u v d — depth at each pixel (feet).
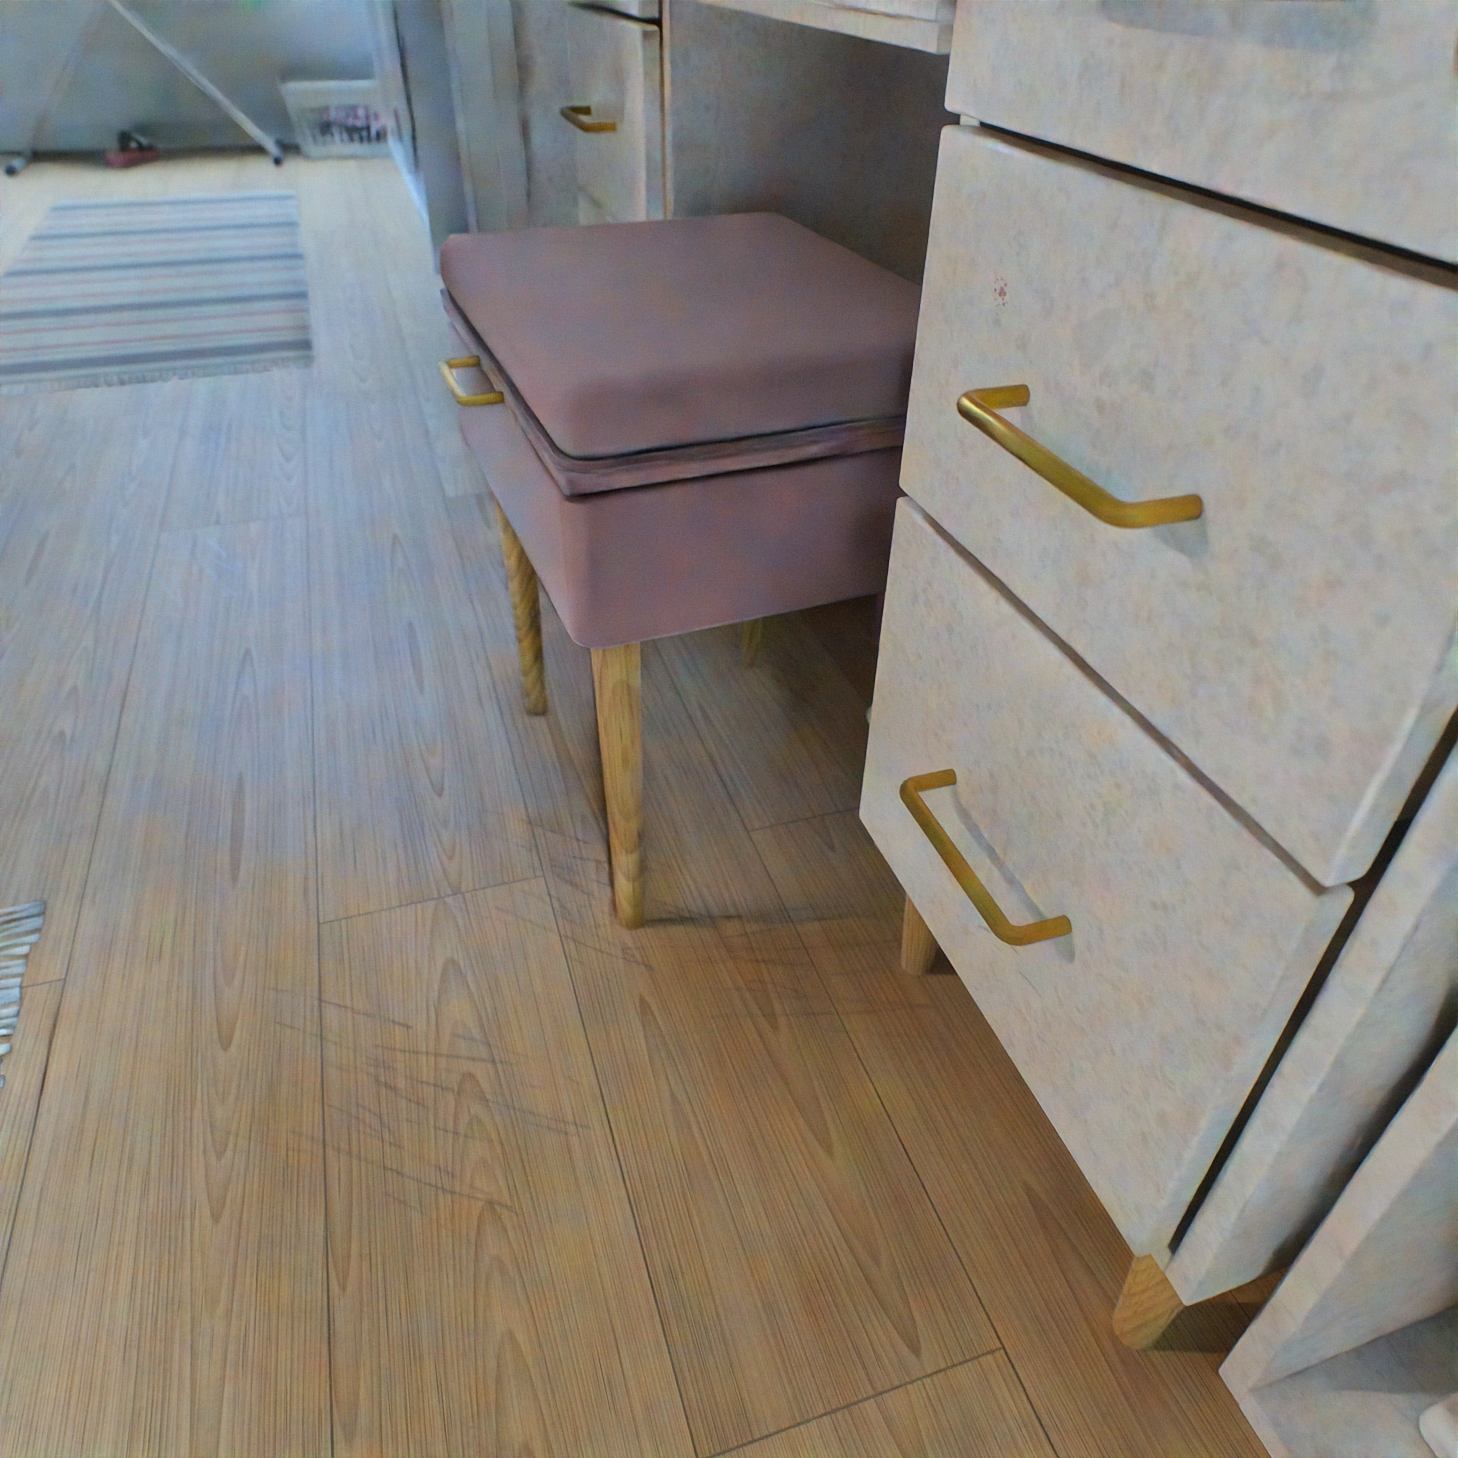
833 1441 1.962
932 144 3.489
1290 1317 1.671
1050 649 1.628
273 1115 2.474
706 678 3.933
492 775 3.468
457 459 5.480
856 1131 2.467
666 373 2.016
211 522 4.868
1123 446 1.380
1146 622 1.399
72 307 7.392
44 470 5.287
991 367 1.643
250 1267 2.196
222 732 3.625
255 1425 1.967
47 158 11.860
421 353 6.796
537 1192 2.336
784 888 3.084
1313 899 1.212
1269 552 1.177
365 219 9.752
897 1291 2.180
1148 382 1.314
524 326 2.233
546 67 4.240
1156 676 1.400
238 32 12.137
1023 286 1.526
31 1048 2.608
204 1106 2.490
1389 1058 1.370
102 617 4.200
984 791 1.912
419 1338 2.092
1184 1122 1.516
